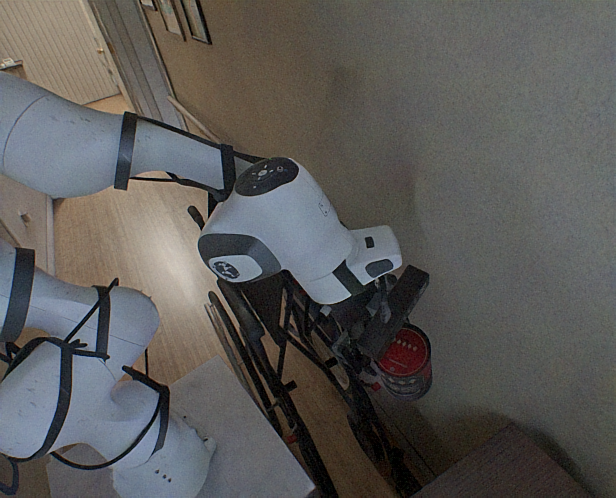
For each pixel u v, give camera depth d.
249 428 0.843
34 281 0.551
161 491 0.713
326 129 1.048
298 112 1.156
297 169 0.451
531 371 0.739
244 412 0.873
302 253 0.469
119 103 6.298
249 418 0.860
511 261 0.667
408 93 0.715
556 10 0.447
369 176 0.956
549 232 0.578
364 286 0.530
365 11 0.724
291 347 2.068
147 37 3.710
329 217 0.470
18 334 0.550
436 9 0.587
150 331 0.641
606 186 0.480
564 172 0.519
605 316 0.555
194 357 2.119
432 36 0.614
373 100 0.815
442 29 0.593
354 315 0.543
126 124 0.505
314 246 0.466
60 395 0.515
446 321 0.926
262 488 0.747
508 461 0.747
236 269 0.499
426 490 0.731
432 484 0.737
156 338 2.269
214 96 1.909
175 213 3.332
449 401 1.084
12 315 0.525
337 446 1.641
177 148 0.548
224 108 1.842
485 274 0.738
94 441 0.596
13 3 5.652
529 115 0.529
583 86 0.456
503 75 0.537
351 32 0.785
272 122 1.374
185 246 2.933
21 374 0.522
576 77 0.458
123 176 0.511
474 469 0.745
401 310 0.511
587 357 0.612
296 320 1.720
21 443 0.495
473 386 0.942
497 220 0.656
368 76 0.797
